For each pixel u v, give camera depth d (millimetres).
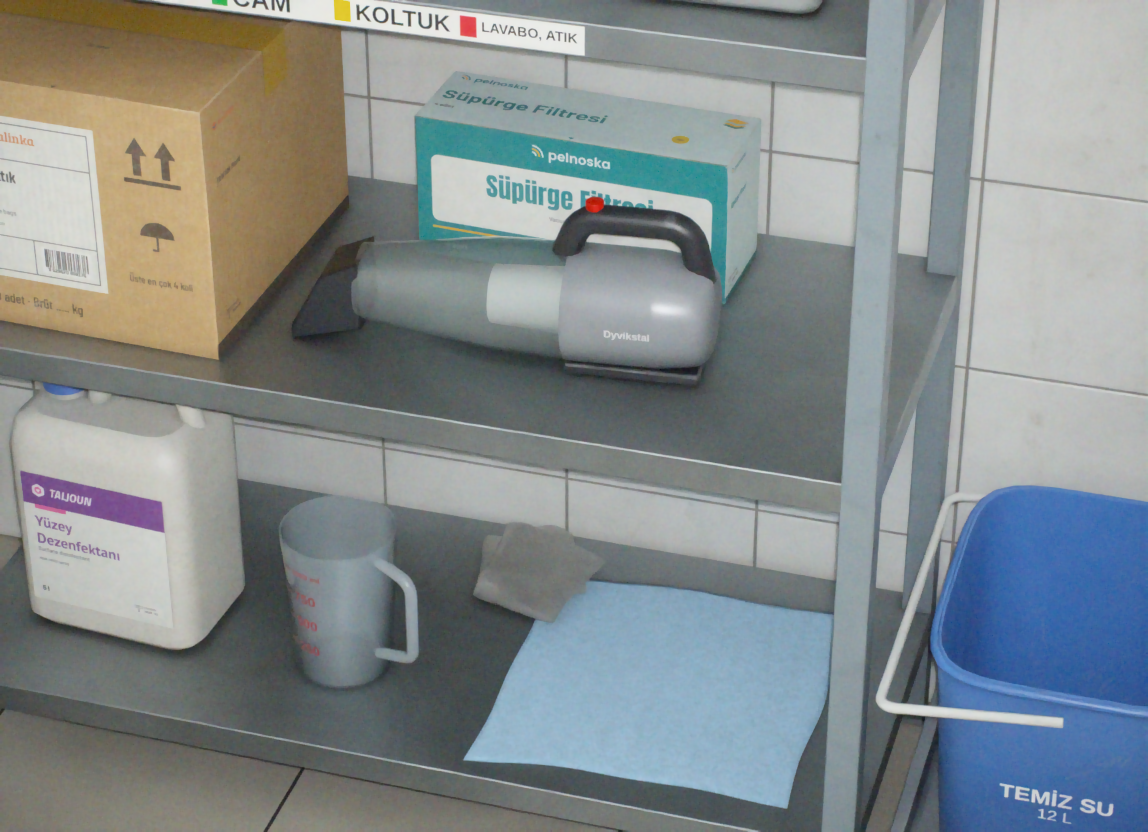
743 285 2657
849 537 2401
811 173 2706
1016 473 2806
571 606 2881
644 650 2819
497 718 2729
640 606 2881
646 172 2585
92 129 2466
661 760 2675
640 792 2639
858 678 2472
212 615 2828
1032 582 2659
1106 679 2683
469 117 2636
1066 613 2666
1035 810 2443
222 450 2778
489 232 2676
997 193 2660
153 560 2758
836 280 2664
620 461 2431
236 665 2803
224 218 2506
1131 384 2719
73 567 2802
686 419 2462
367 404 2484
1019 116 2614
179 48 2528
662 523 2961
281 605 2886
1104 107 2586
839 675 2476
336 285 2536
